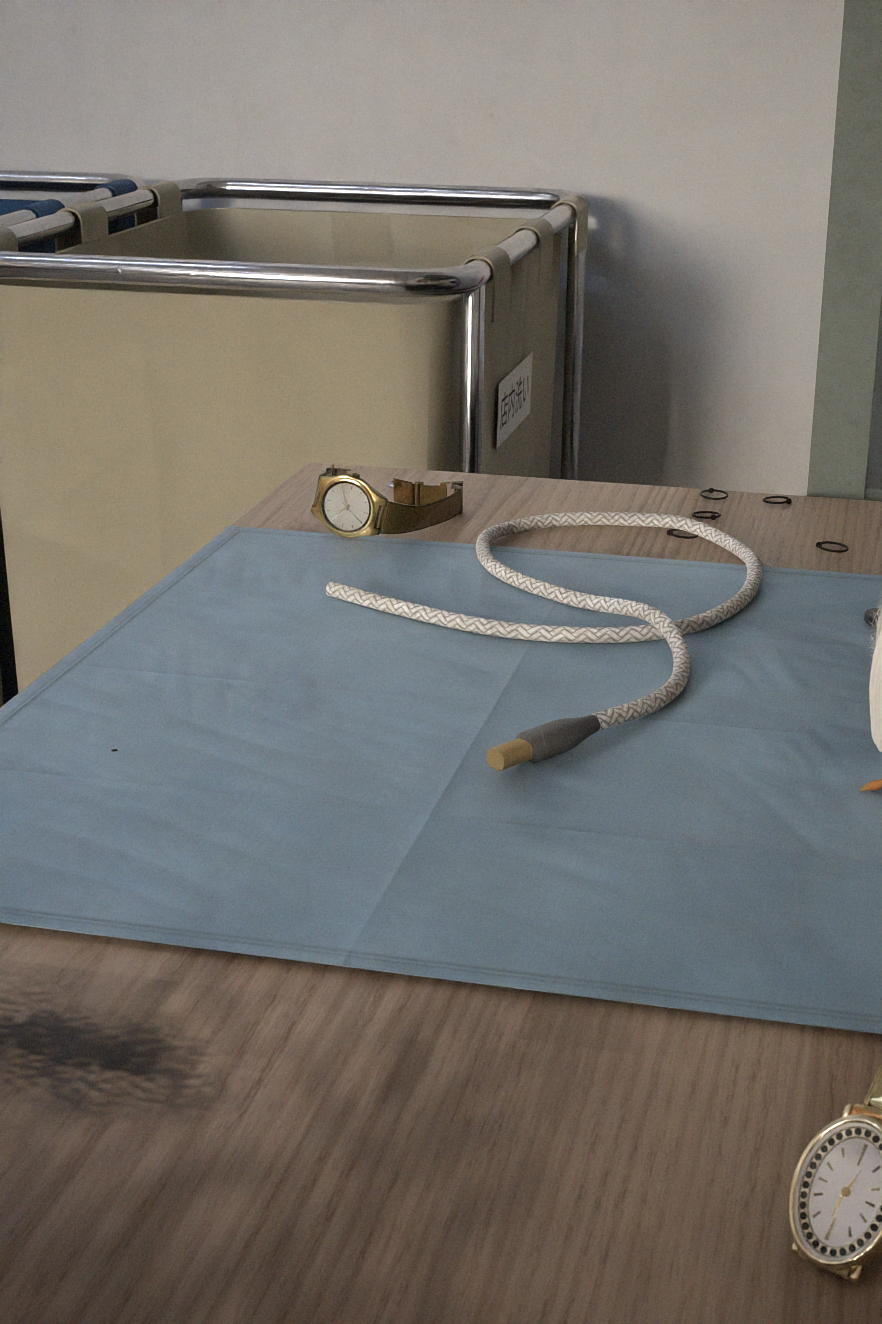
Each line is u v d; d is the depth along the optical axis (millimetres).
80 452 1645
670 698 722
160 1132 461
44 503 1671
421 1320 397
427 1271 412
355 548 917
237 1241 421
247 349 1577
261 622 812
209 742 686
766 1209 434
